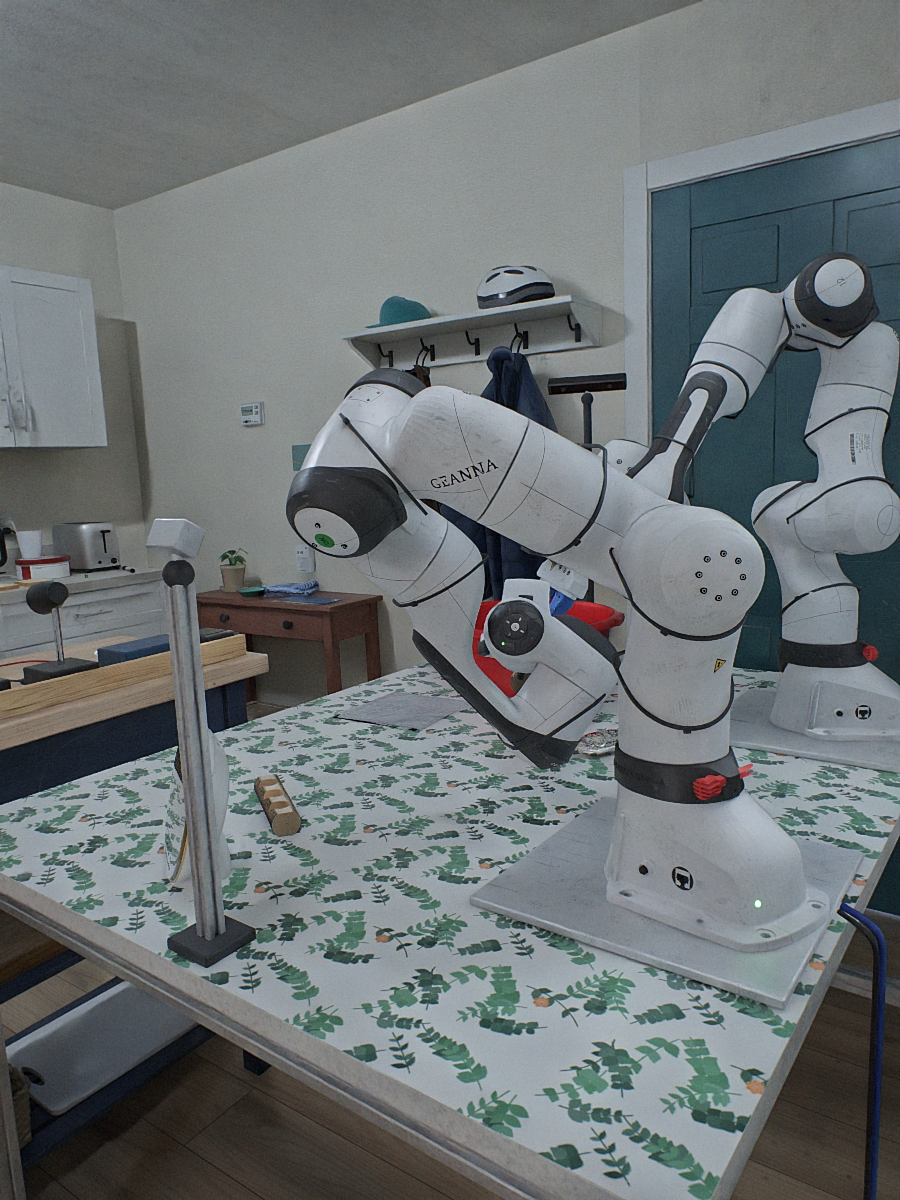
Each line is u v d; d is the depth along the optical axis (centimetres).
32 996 209.5
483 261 269.3
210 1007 77.2
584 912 81.8
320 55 240.9
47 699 136.7
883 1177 147.1
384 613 315.8
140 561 391.8
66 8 211.7
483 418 76.4
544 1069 62.3
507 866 94.0
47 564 310.5
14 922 157.8
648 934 77.6
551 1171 54.3
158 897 90.3
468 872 93.0
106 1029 173.8
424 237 280.6
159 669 153.9
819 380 130.5
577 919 80.6
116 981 192.2
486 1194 147.1
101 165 317.5
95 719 139.9
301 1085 175.2
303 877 93.5
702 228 230.0
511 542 257.7
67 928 92.0
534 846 98.7
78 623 302.3
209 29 224.4
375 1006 70.4
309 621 300.0
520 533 79.4
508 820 106.2
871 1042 76.7
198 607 334.4
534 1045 64.9
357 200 294.1
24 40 226.1
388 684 176.2
